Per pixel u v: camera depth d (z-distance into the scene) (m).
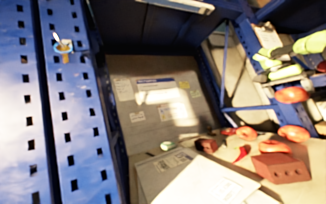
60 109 0.190
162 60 0.848
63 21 0.231
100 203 0.175
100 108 0.210
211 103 0.891
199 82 0.909
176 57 0.900
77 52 0.223
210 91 0.794
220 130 0.691
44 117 0.182
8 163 0.155
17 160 0.158
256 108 0.553
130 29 0.542
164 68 0.834
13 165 0.156
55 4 0.235
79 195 0.169
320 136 0.492
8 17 0.201
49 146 0.177
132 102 0.690
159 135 0.690
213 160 0.358
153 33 0.598
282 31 0.970
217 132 0.659
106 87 0.598
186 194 0.224
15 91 0.177
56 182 0.174
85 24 0.247
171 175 0.296
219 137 0.566
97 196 0.176
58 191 0.173
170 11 0.480
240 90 1.045
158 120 0.713
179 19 0.533
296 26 0.774
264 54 0.325
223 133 0.605
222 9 0.464
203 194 0.217
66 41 0.218
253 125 0.978
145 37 0.606
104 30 0.521
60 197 0.175
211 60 1.025
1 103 0.168
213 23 0.601
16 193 0.150
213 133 0.613
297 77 0.300
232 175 0.257
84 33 0.238
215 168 0.294
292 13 0.630
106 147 0.197
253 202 0.189
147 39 0.639
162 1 0.367
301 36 0.925
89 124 0.198
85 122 0.196
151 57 0.823
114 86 0.681
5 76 0.178
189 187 0.242
